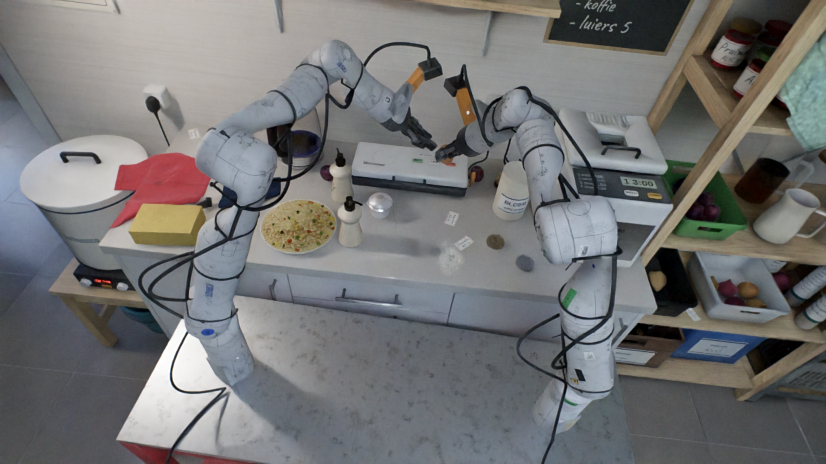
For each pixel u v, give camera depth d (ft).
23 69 5.126
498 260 4.430
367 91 3.105
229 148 2.232
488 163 5.407
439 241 4.534
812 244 4.649
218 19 4.511
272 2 4.332
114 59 4.936
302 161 4.983
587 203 2.160
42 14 4.630
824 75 3.055
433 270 4.288
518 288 4.225
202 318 3.028
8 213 8.193
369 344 4.202
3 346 6.581
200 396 3.777
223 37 4.645
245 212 2.436
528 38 4.397
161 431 3.577
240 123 2.399
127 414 6.092
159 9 4.487
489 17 4.237
